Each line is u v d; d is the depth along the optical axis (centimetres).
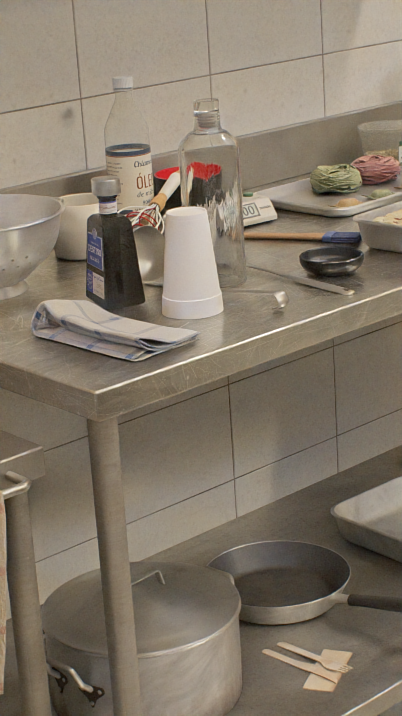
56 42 248.3
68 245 235.9
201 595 229.1
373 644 244.3
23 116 246.7
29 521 185.9
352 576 268.0
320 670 236.7
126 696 193.4
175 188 250.1
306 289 212.7
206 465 291.2
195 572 237.9
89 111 255.7
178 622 221.6
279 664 240.1
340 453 317.9
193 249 200.2
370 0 297.8
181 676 218.3
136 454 278.1
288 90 287.0
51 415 262.6
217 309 203.5
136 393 180.6
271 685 234.1
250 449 298.8
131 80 243.9
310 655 241.3
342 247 223.9
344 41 294.9
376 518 289.9
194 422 286.8
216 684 222.8
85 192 255.6
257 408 297.9
